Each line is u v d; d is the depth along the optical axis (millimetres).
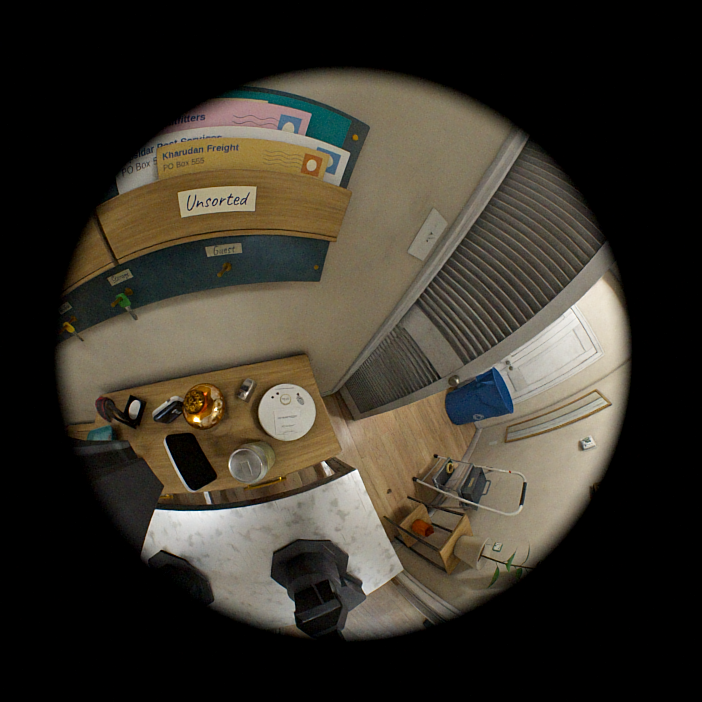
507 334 211
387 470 913
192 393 181
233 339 258
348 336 460
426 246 223
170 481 93
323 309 307
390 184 107
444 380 398
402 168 84
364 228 169
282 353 390
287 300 244
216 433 211
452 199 125
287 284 214
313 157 52
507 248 139
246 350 308
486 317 248
